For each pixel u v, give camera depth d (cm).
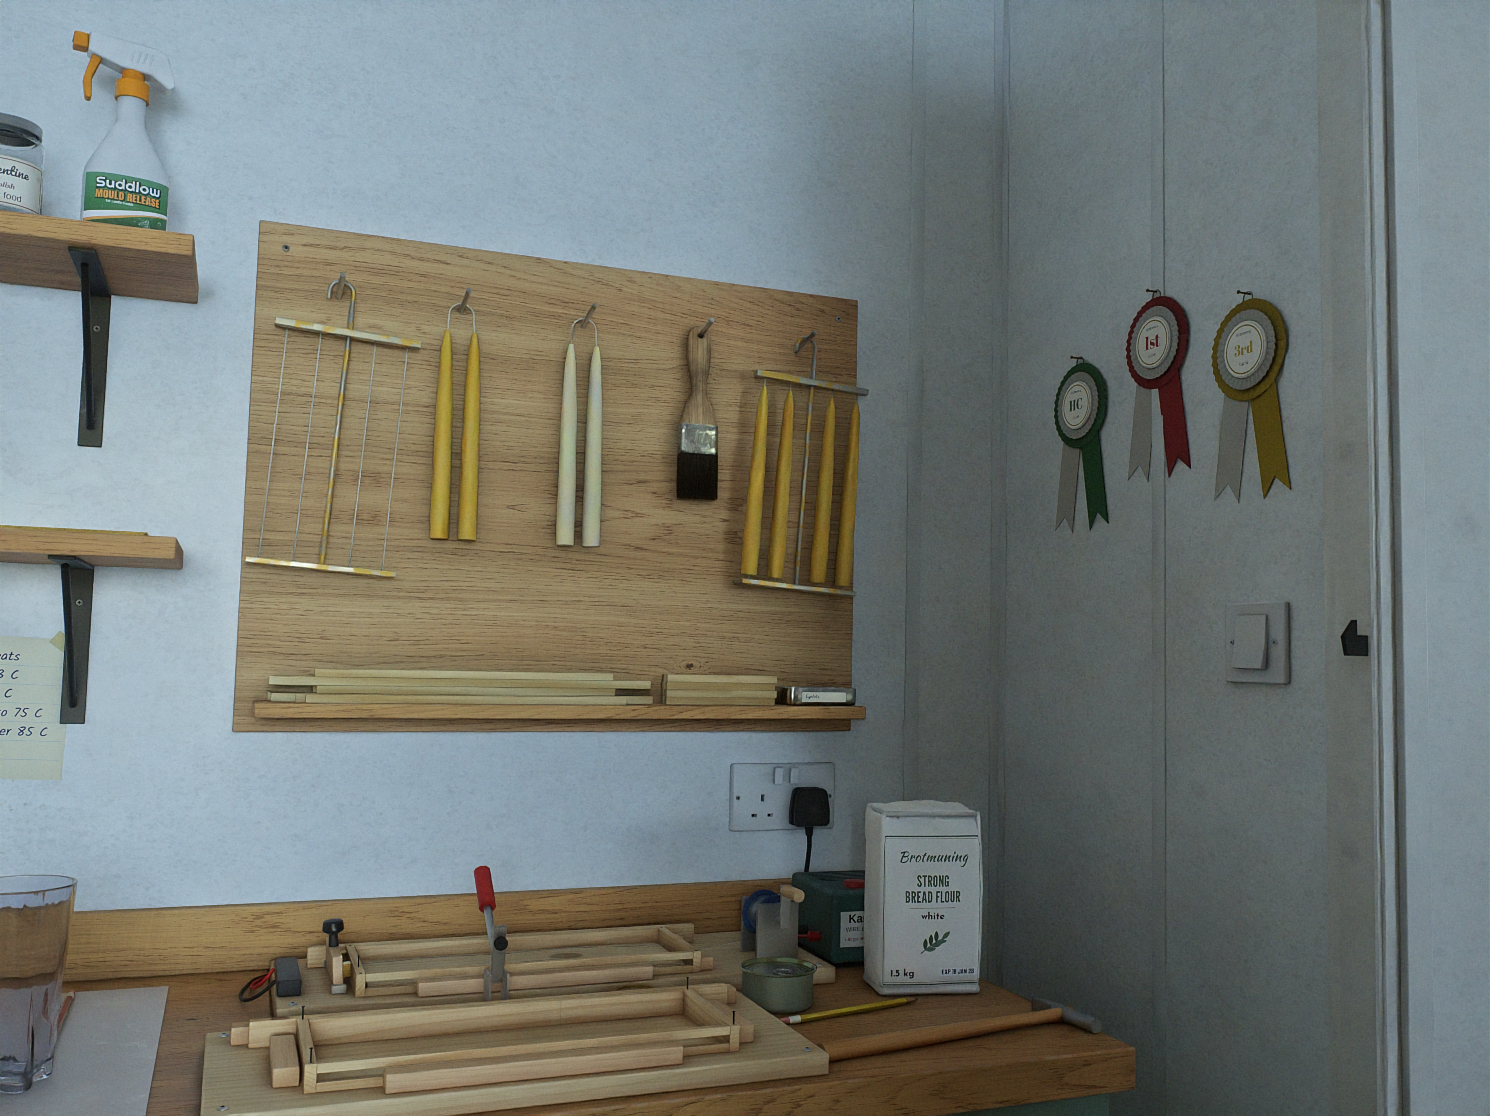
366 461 150.0
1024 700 176.3
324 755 148.1
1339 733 125.2
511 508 155.9
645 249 166.6
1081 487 166.7
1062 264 173.1
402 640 150.2
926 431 180.4
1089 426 164.6
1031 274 179.8
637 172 166.9
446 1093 99.4
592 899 156.6
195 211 146.7
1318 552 129.6
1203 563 145.0
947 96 185.3
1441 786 123.5
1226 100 145.2
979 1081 114.7
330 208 152.3
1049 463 173.6
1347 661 124.6
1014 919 175.9
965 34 187.1
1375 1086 119.1
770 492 168.8
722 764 166.1
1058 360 172.9
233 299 147.6
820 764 170.1
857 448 170.1
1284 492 134.2
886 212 180.3
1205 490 145.3
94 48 132.9
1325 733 127.6
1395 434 123.6
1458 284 128.7
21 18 141.3
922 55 183.9
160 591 142.8
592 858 159.0
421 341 153.2
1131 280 159.3
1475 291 129.6
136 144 133.9
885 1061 115.2
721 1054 110.4
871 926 140.3
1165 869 148.1
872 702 174.6
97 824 139.0
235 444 146.7
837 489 172.4
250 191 149.0
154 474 143.3
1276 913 132.4
